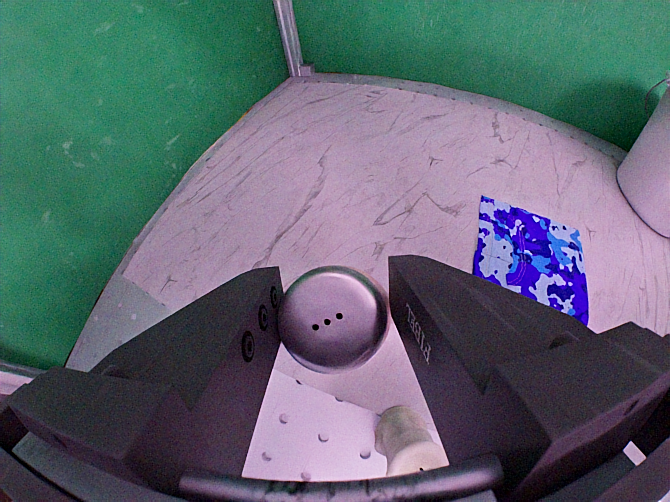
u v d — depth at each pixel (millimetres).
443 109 510
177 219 417
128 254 395
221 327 55
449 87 577
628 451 140
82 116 239
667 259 250
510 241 318
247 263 350
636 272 257
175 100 394
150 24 266
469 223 343
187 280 347
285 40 583
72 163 254
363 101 551
